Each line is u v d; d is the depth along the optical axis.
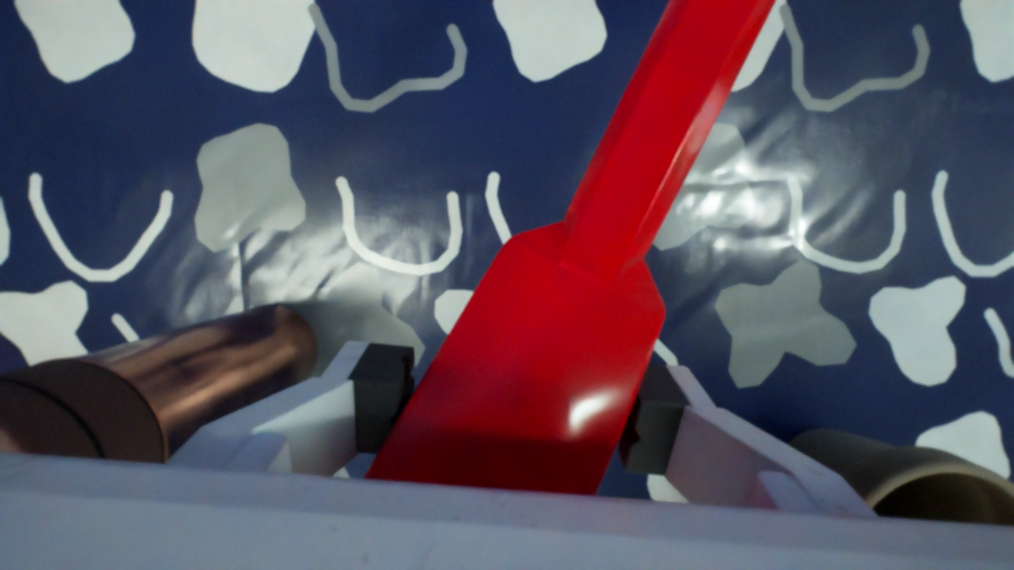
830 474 0.065
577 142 0.311
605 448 0.078
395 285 0.321
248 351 0.241
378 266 0.319
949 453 0.251
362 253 0.318
